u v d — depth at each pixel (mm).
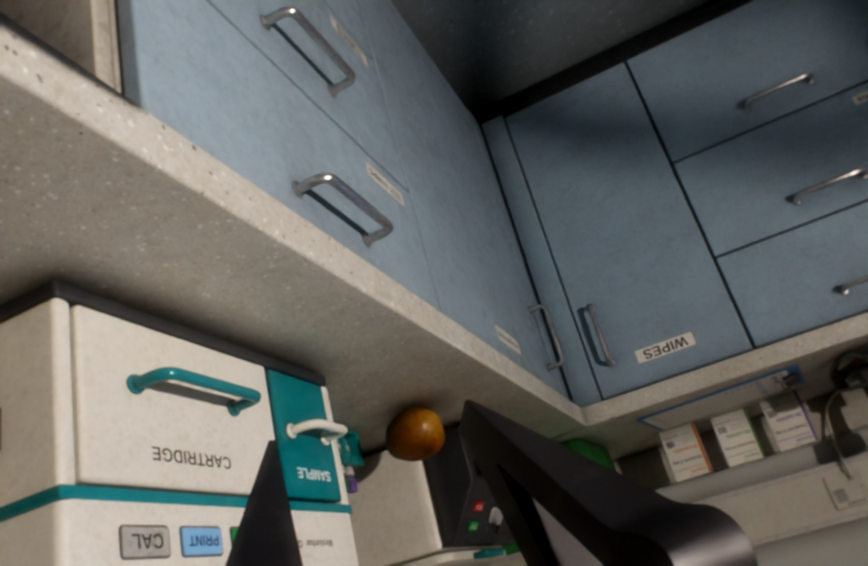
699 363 1428
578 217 1620
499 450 181
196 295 582
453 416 1127
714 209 1505
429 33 1616
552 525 178
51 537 429
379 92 1035
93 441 471
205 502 548
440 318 822
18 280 502
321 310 663
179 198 462
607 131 1654
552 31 1705
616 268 1551
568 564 173
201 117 539
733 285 1446
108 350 514
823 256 1395
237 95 609
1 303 523
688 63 1624
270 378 696
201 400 587
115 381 509
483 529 1190
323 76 834
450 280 1003
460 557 1134
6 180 409
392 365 846
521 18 1643
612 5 1675
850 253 1378
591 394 1494
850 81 1472
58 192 429
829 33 1518
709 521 144
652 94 1636
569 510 160
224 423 603
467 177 1396
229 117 581
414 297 766
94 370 495
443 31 1621
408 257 869
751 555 141
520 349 1249
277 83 699
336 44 930
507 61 1762
